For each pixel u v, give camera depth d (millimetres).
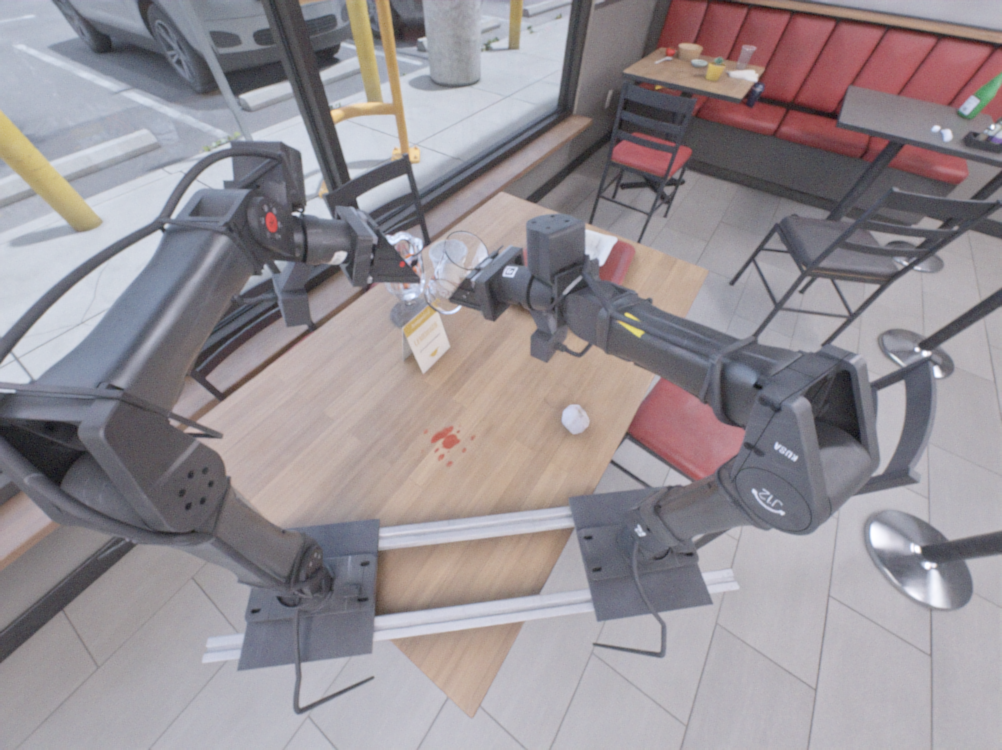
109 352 236
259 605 532
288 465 706
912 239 2486
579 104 2490
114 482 223
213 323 303
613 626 1171
